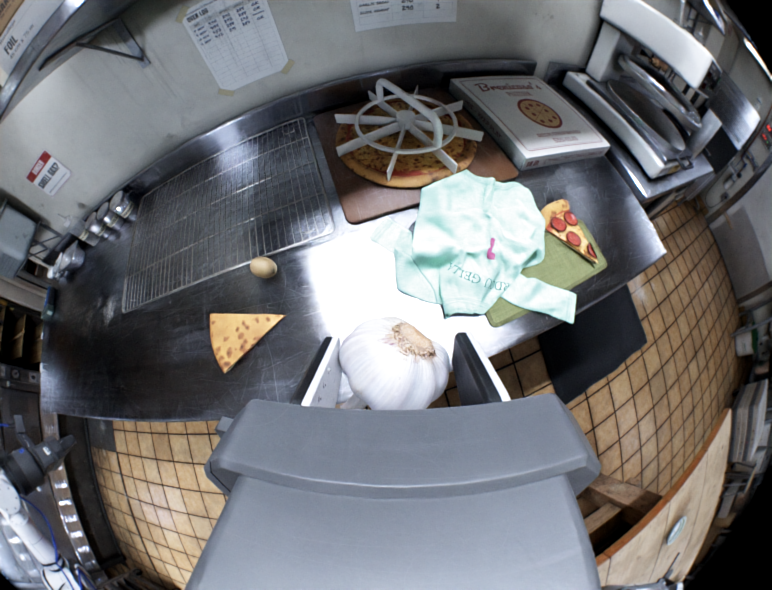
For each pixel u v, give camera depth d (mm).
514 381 1030
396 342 110
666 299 902
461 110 554
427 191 451
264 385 391
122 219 650
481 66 553
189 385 409
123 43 278
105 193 620
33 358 1009
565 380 956
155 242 577
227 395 393
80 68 255
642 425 685
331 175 525
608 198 404
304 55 497
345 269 448
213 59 428
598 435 780
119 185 625
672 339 793
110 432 1212
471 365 89
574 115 465
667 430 574
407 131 535
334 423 57
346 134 561
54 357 516
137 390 420
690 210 1017
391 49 523
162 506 959
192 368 422
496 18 425
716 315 631
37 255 638
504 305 372
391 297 415
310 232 490
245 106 584
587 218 399
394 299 413
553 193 435
